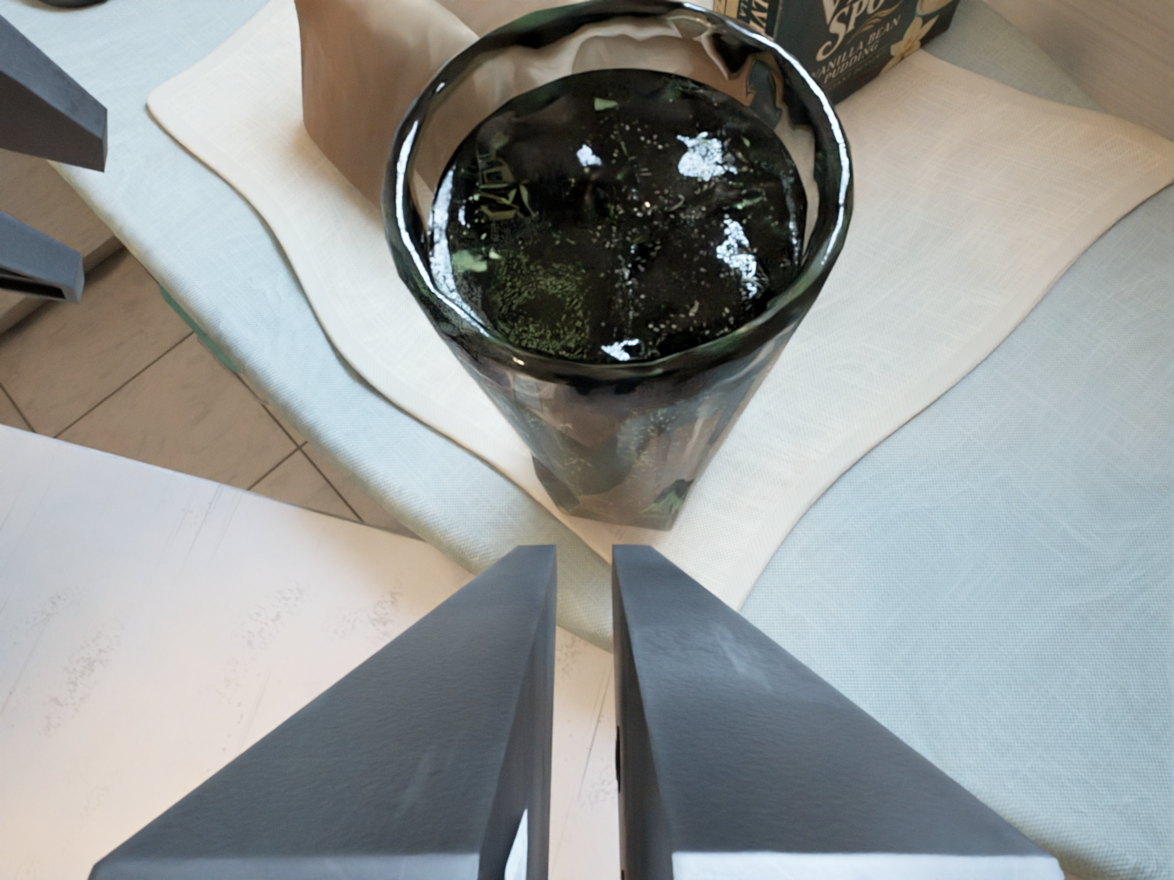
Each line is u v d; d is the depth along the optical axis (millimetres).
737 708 59
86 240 1282
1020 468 270
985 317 288
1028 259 296
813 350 289
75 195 1218
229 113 348
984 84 324
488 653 72
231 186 335
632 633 78
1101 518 262
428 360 298
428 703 60
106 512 324
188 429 1270
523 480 278
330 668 295
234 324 311
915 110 323
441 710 58
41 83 124
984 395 280
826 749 51
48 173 1167
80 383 1314
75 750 291
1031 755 239
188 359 1316
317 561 310
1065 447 271
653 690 62
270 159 337
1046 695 244
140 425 1279
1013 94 322
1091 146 311
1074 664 247
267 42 361
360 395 296
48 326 1357
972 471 270
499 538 273
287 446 1248
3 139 132
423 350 300
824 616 257
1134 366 280
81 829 282
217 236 326
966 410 278
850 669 251
